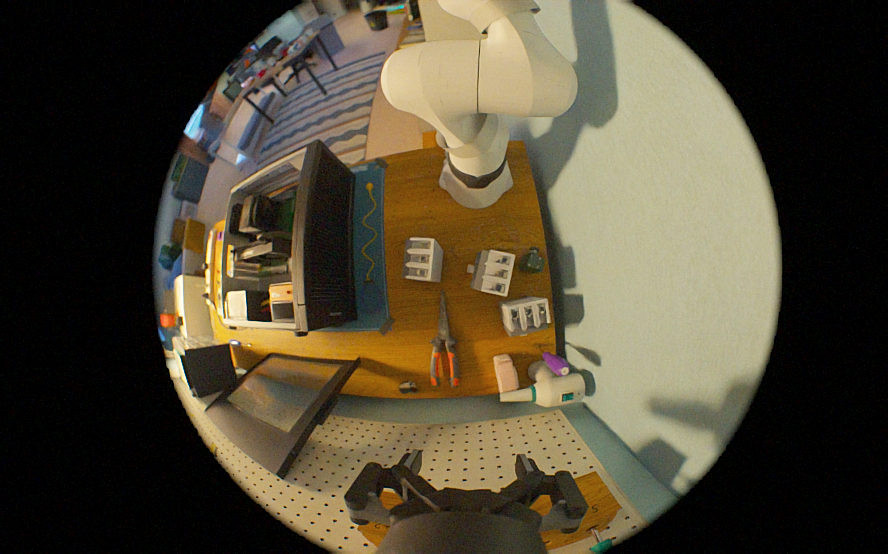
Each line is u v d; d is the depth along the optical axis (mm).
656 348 201
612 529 56
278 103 1603
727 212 87
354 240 540
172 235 898
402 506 68
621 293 286
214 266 555
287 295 351
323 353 517
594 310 373
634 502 90
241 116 1677
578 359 443
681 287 163
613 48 139
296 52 797
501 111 231
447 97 207
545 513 98
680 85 80
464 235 536
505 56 159
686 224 147
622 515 72
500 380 439
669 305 183
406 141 1445
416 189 550
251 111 1655
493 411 458
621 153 231
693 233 139
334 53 1614
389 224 543
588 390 384
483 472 232
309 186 349
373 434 334
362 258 535
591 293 383
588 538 60
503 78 179
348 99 1515
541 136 502
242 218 385
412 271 418
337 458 236
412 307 524
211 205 1510
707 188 107
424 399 549
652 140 164
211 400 207
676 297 171
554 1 159
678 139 124
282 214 522
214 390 255
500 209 540
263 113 1304
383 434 338
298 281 331
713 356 104
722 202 91
